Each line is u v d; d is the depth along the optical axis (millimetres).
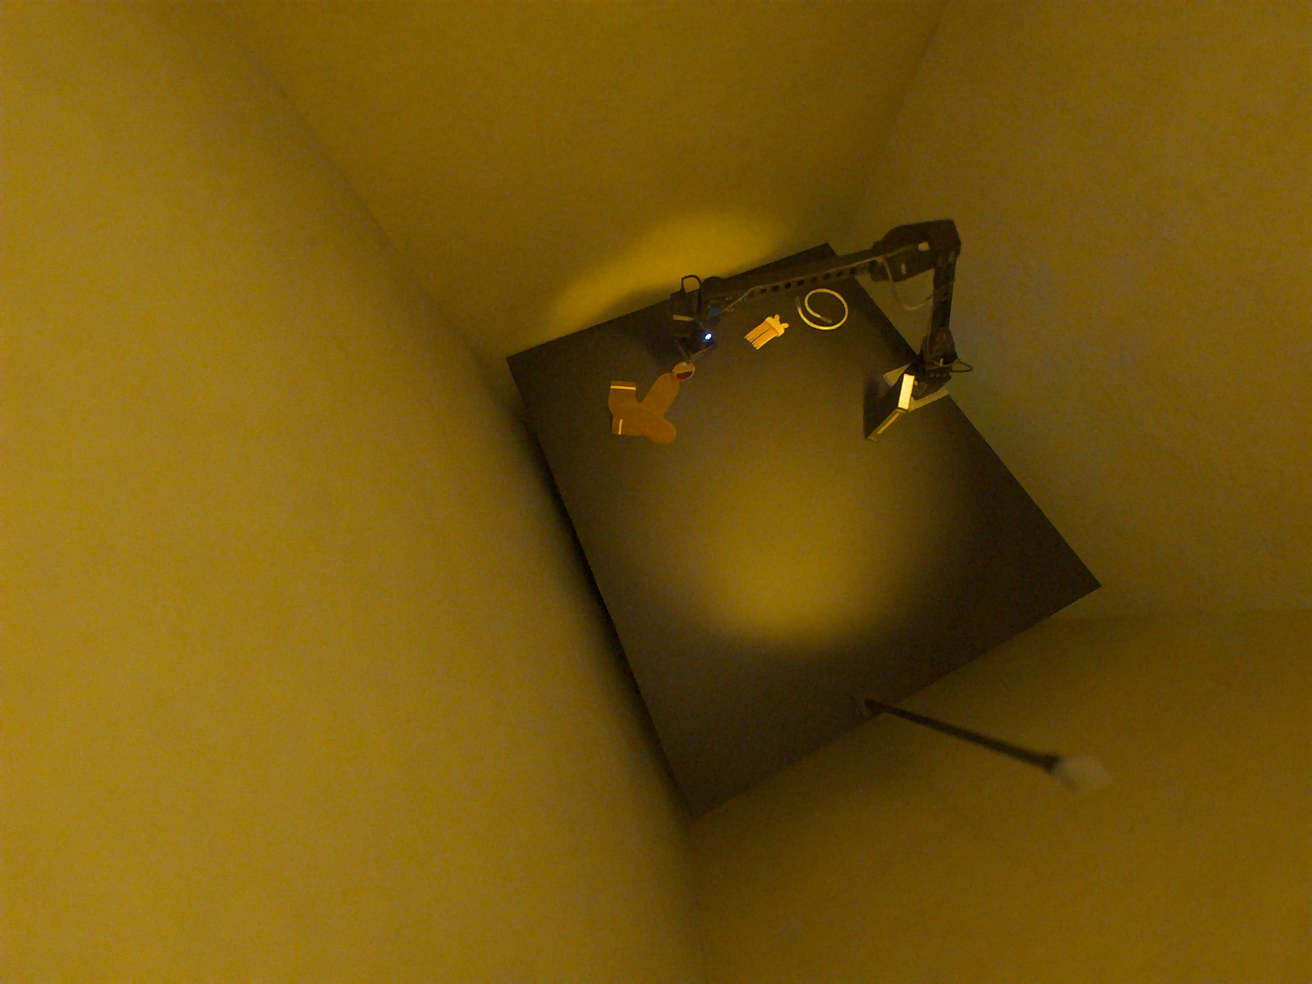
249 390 303
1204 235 818
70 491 175
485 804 355
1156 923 503
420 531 460
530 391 1201
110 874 140
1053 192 1001
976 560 1051
